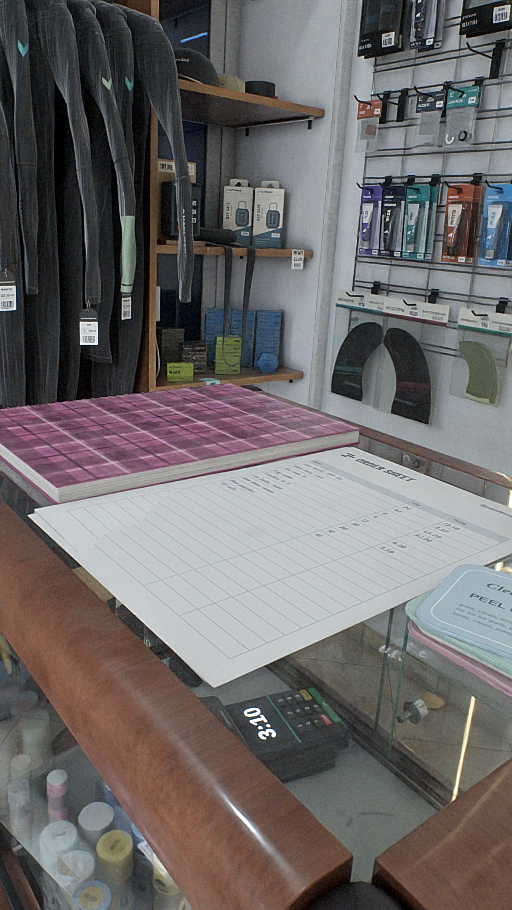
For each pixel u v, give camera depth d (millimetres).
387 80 1954
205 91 1830
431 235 1850
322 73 2075
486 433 1873
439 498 506
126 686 284
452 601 340
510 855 217
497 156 1723
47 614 336
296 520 453
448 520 467
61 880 470
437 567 398
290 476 534
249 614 340
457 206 1715
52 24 1487
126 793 264
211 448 552
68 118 1654
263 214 2215
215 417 643
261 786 236
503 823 227
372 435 659
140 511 453
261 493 496
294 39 2146
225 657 305
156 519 442
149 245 1862
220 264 2564
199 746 253
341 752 714
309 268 2251
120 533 419
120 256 1733
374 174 2044
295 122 2199
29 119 1481
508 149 1658
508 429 1817
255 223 2224
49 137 1597
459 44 1723
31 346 1831
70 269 1773
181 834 231
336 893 201
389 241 1906
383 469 563
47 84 1555
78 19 1544
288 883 203
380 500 496
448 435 1975
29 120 1482
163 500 473
